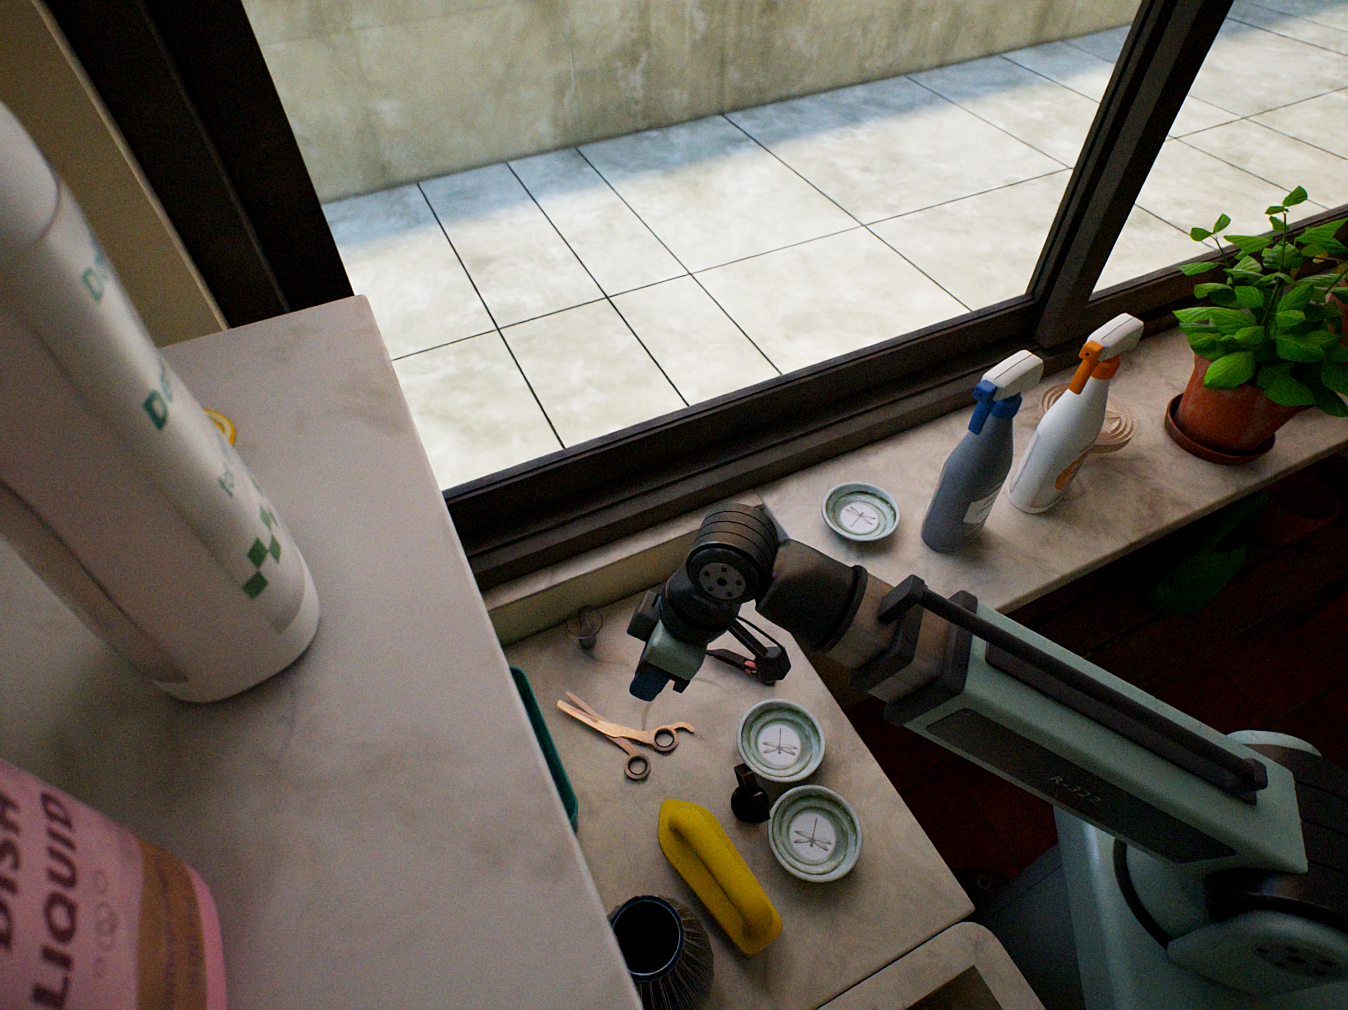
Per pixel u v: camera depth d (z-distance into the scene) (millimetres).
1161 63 820
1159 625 1466
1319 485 1541
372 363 434
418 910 249
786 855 757
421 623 321
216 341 450
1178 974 705
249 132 515
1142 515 953
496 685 302
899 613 594
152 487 229
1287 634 1928
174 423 232
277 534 288
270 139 524
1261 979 651
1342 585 1805
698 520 956
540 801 272
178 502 236
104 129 414
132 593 243
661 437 928
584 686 894
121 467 219
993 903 1113
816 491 985
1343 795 632
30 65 384
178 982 208
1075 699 605
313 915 248
